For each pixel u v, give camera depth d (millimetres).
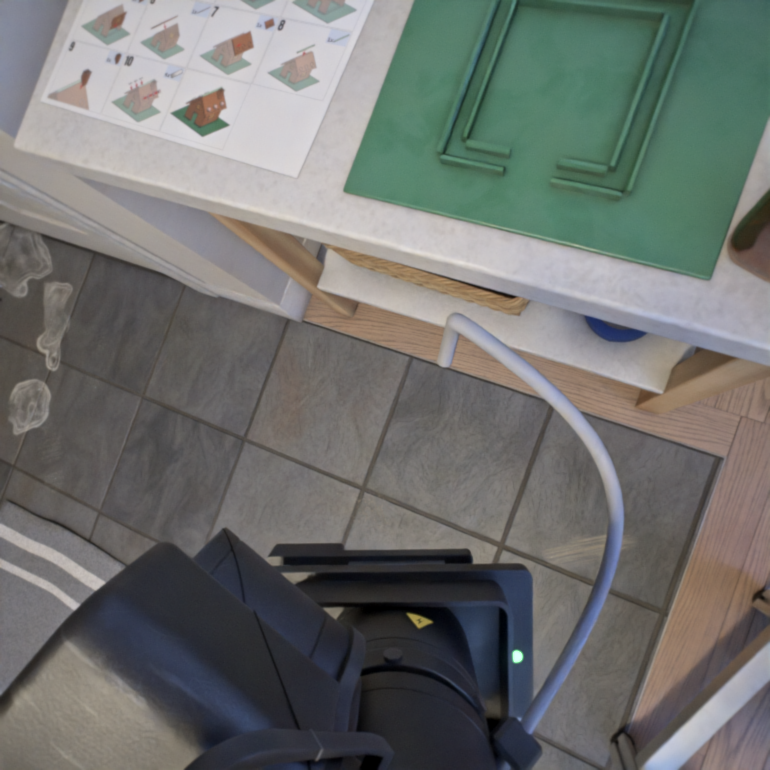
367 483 1145
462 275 384
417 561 224
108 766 87
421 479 1115
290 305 1156
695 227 324
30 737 87
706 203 324
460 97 367
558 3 358
